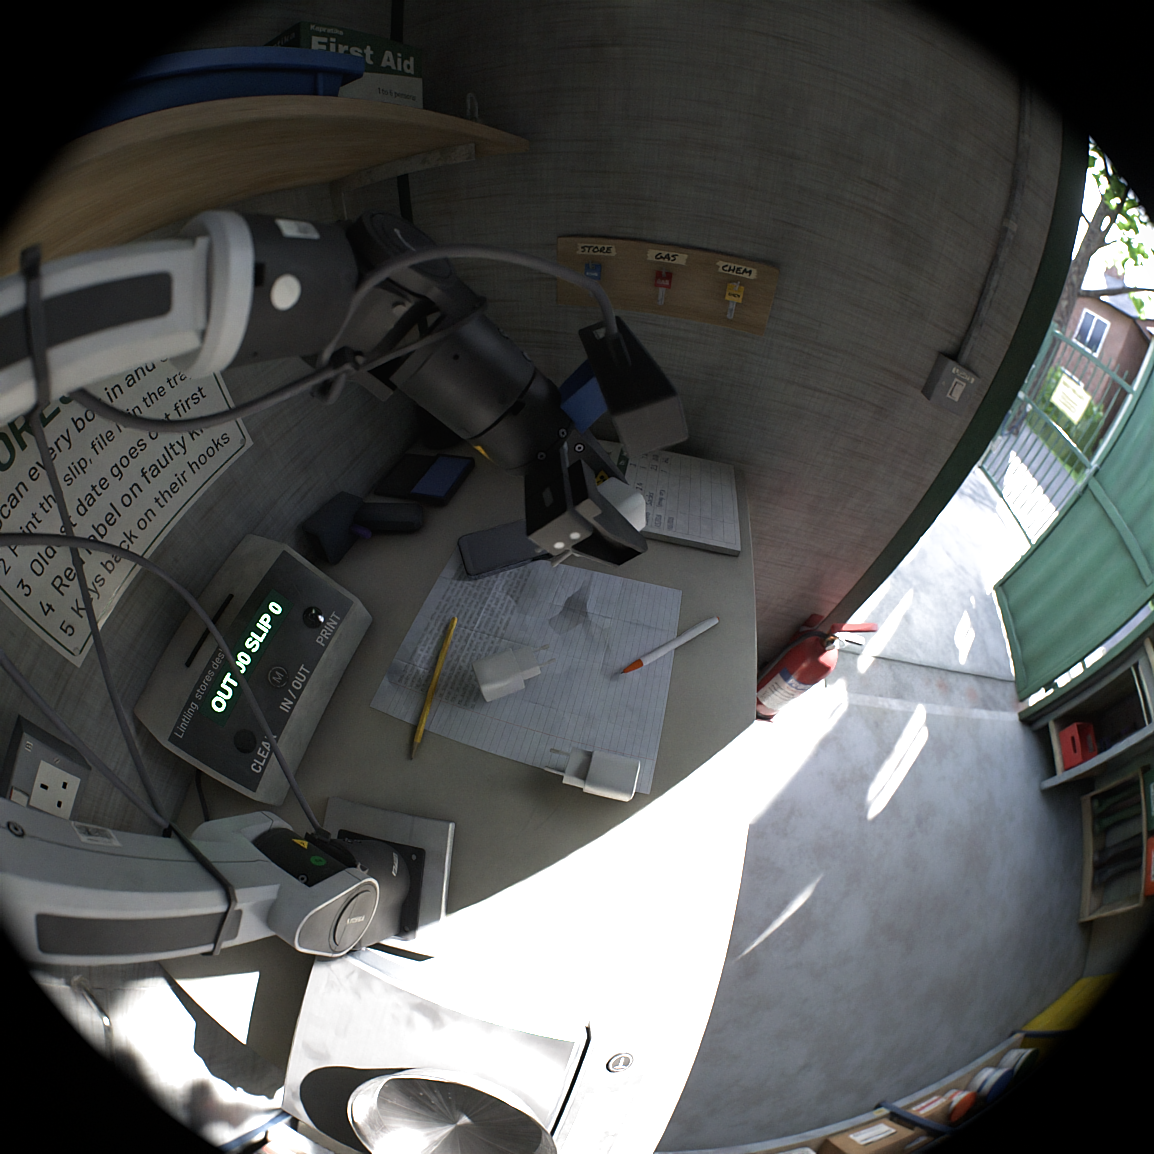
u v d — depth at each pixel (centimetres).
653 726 37.1
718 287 43.3
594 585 47.9
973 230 20.4
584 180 35.7
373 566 49.0
